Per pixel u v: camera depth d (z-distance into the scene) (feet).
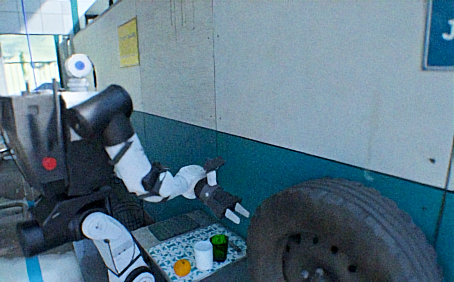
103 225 2.980
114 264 3.162
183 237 4.564
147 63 6.452
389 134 2.455
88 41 10.981
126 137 2.419
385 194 2.573
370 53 2.460
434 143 2.167
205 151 5.031
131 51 7.134
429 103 2.148
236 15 3.784
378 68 2.429
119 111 2.347
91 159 2.694
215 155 4.795
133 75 7.319
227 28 3.982
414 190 2.352
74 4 13.712
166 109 6.021
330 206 2.236
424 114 2.192
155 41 5.929
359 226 2.048
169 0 5.173
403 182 2.420
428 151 2.213
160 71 5.960
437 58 2.032
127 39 7.244
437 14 1.973
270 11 3.299
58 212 2.651
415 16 2.108
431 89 2.118
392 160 2.471
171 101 5.769
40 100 2.304
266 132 3.727
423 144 2.236
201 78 4.737
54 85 2.262
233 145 4.347
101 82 10.185
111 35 8.368
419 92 2.194
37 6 12.665
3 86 12.458
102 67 9.759
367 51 2.479
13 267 3.257
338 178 2.698
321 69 2.903
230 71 4.098
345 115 2.778
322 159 3.095
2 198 6.203
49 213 2.611
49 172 2.444
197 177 3.462
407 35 2.184
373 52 2.437
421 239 2.106
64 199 2.729
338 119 2.850
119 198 10.715
